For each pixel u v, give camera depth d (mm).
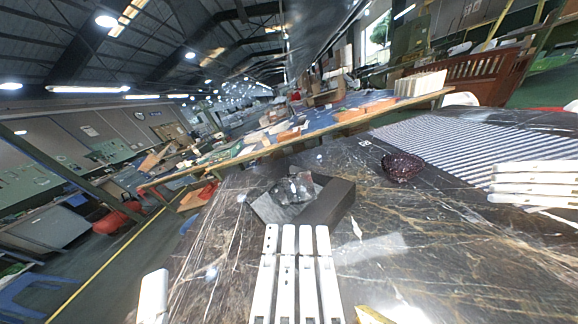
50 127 2836
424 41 3584
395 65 3556
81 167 3112
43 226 2147
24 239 1977
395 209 325
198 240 451
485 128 459
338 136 1976
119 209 2094
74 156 3070
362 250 275
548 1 3134
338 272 256
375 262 251
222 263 350
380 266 244
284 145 1210
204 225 509
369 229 305
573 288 160
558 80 1886
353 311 208
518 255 199
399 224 294
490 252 212
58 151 2864
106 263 1658
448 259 222
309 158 700
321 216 290
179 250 439
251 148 1314
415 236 265
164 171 1656
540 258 189
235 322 241
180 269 375
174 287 334
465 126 504
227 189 702
